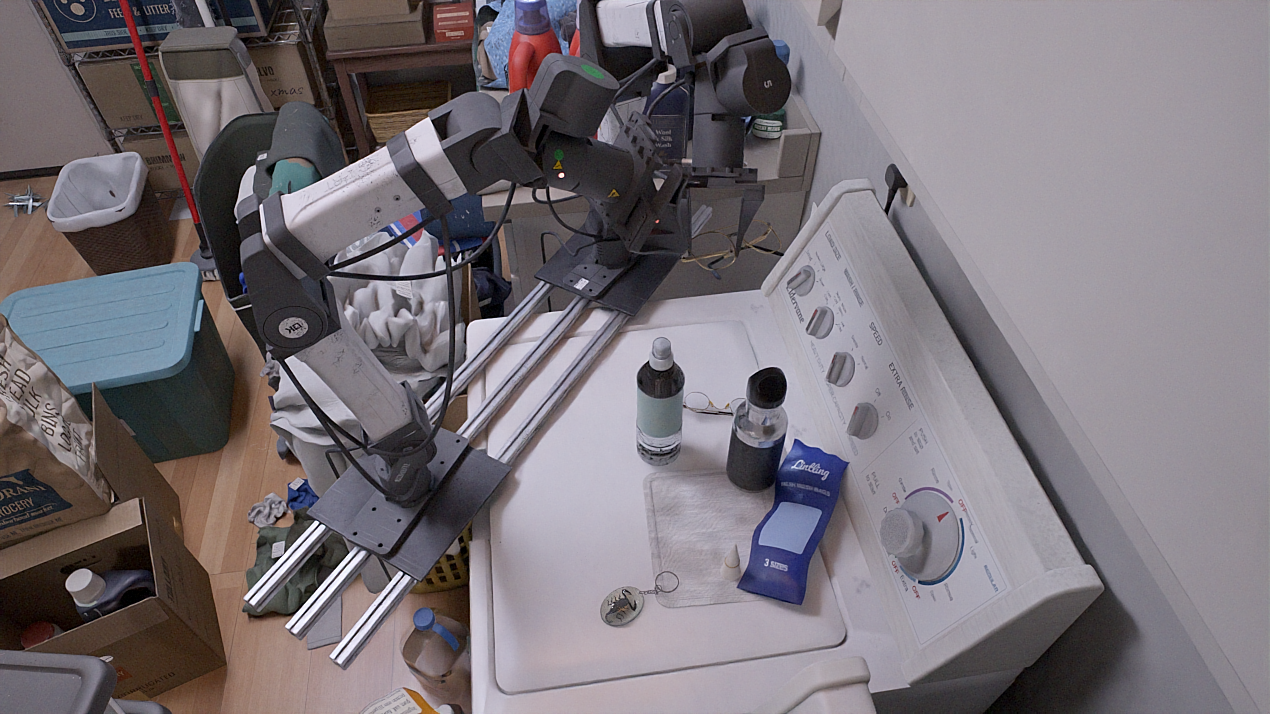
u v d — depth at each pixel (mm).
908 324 1033
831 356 1167
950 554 895
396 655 1880
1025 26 352
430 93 3088
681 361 1259
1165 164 281
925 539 926
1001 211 388
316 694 1820
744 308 1338
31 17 2752
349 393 877
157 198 2929
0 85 2909
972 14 392
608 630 969
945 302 1127
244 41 2634
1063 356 353
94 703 1009
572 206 1579
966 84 406
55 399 1657
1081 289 336
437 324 1359
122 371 1955
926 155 457
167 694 1821
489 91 1839
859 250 1152
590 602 993
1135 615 800
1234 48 247
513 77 1512
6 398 1500
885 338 1068
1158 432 300
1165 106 278
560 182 778
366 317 1349
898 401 1024
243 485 2203
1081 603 797
